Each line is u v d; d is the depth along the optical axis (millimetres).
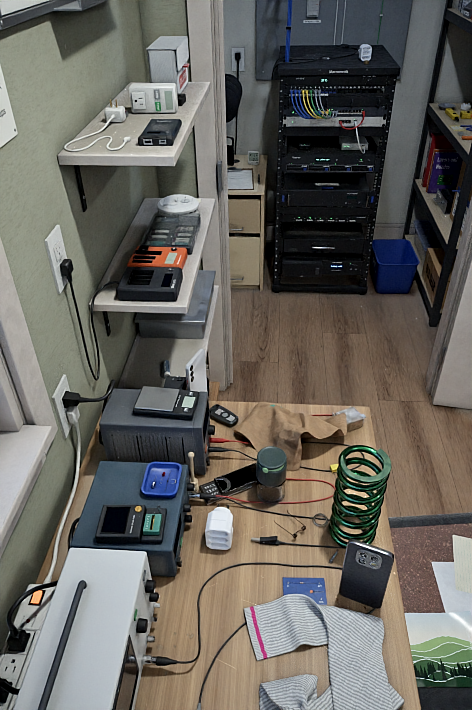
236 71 3128
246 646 910
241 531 1082
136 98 1276
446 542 1359
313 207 2894
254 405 1367
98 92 1312
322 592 980
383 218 3589
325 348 2790
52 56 1046
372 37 2964
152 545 959
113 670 738
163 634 928
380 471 992
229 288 2248
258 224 2989
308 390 2539
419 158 3312
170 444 1134
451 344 2237
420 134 3260
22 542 983
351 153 2730
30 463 901
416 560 1322
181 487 1057
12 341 886
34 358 969
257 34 2994
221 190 1946
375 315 3018
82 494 1160
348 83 2528
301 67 2507
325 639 912
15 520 918
